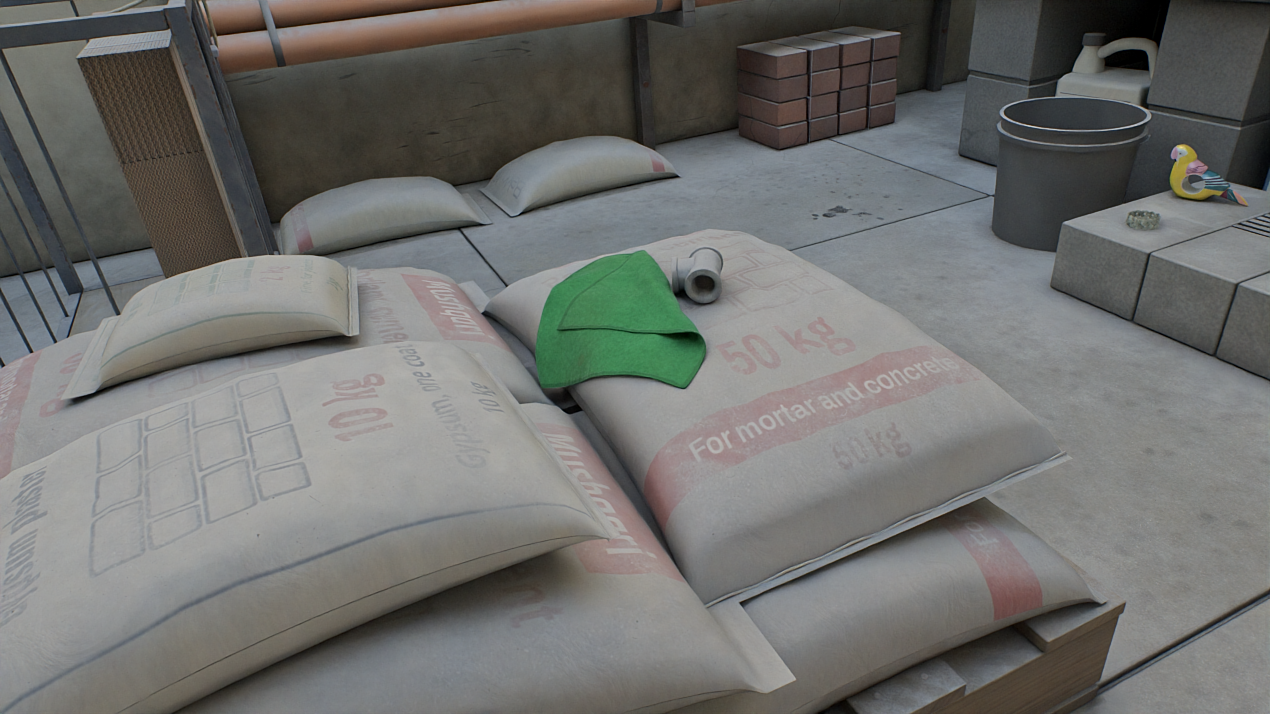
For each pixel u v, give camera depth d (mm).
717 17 2458
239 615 445
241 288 819
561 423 764
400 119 2194
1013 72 2007
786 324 799
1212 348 1286
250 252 1133
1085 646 740
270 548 453
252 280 834
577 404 921
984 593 679
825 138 2479
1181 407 1185
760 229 1892
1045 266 1614
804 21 2590
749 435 683
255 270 852
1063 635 708
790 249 1785
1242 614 869
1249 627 852
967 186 2040
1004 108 1705
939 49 2802
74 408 769
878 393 724
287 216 2026
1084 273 1457
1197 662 820
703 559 624
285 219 2021
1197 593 894
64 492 507
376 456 505
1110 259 1403
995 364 1319
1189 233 1386
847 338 777
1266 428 1130
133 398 762
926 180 2095
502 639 507
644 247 1045
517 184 2129
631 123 2485
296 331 812
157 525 462
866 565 663
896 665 662
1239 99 1569
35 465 559
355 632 497
